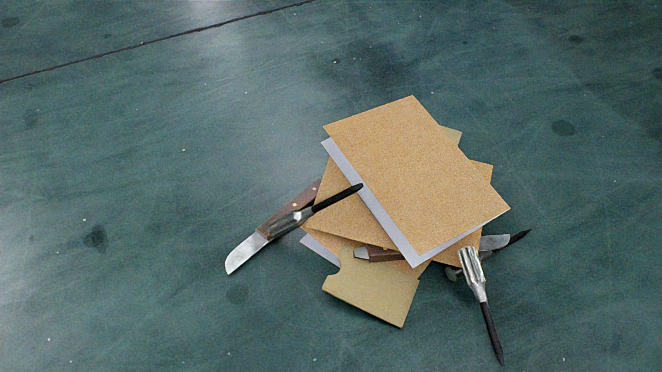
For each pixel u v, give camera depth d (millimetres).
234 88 818
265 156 728
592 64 851
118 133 758
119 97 807
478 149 734
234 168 714
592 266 615
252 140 747
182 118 777
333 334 565
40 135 757
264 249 633
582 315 576
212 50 879
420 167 626
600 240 638
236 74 839
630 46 881
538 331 565
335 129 634
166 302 590
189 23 929
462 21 927
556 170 709
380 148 631
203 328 570
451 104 792
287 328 570
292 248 634
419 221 583
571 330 566
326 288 576
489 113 779
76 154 733
